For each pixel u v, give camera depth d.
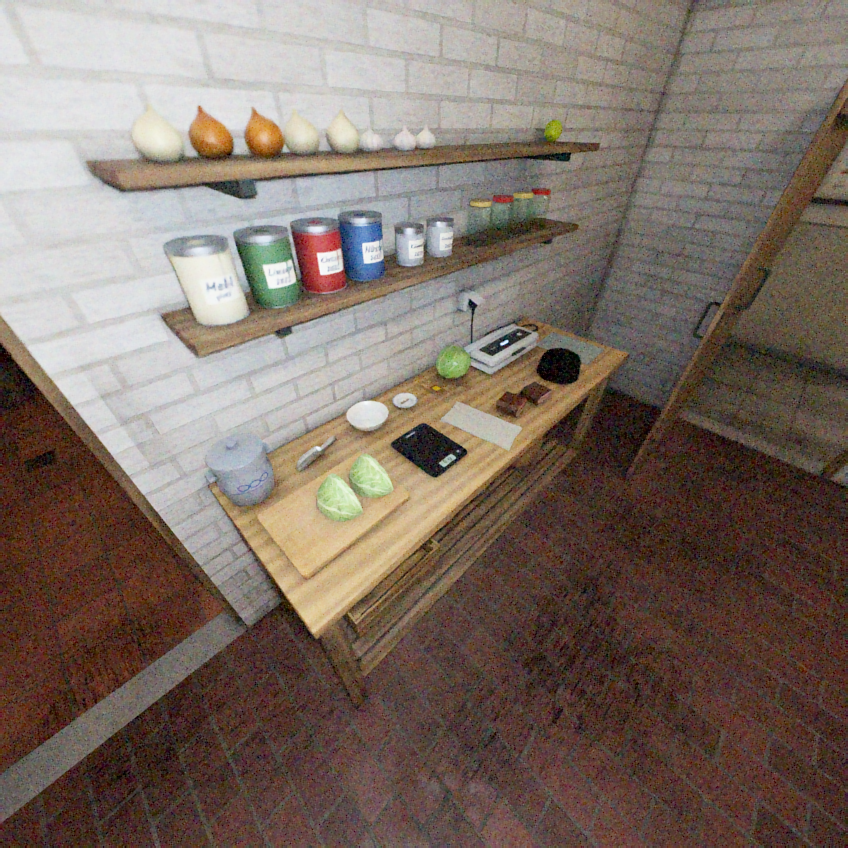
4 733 1.308
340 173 0.958
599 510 2.090
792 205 1.425
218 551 1.262
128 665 1.474
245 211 0.843
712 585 1.759
